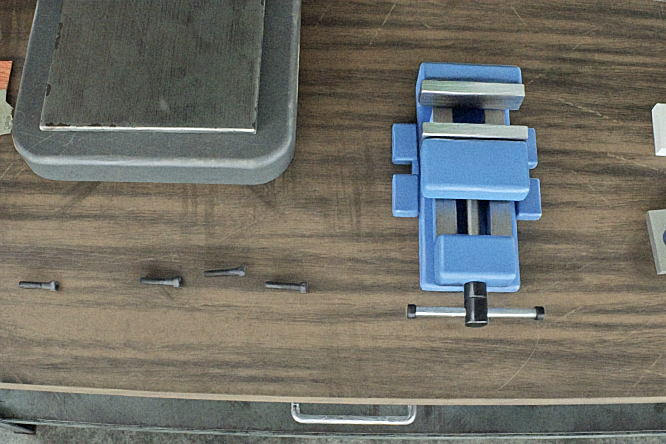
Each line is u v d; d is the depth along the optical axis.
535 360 0.728
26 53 0.765
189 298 0.737
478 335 0.734
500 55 0.839
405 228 0.768
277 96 0.754
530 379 0.722
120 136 0.734
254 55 0.759
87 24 0.766
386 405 1.322
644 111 0.823
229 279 0.745
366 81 0.822
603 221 0.778
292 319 0.734
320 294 0.743
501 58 0.837
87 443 1.458
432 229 0.753
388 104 0.813
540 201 0.768
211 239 0.757
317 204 0.773
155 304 0.734
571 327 0.740
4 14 0.838
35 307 0.728
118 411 1.301
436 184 0.714
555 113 0.817
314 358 0.722
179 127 0.730
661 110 0.806
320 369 0.719
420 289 0.748
